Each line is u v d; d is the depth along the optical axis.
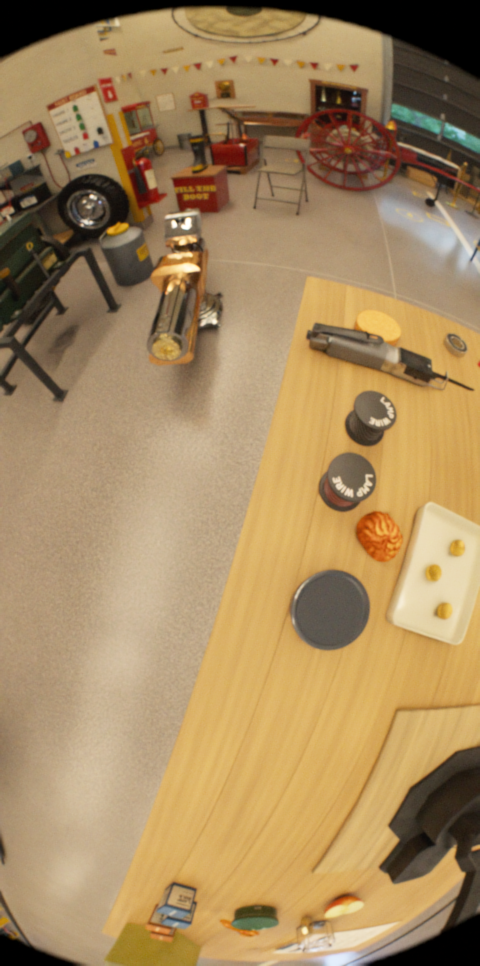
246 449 1.338
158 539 1.265
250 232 1.886
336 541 0.362
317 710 0.305
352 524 0.365
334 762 0.278
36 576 1.268
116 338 1.624
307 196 2.128
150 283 1.762
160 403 1.450
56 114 0.669
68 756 0.999
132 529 1.287
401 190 2.310
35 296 1.140
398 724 0.274
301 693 0.314
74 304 1.802
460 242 1.838
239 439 1.355
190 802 0.275
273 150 3.050
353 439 0.393
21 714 1.071
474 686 0.277
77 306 1.788
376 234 1.828
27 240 0.958
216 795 0.277
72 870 0.676
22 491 1.401
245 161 2.293
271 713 0.310
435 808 0.183
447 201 2.255
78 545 1.290
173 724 1.037
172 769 0.294
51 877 0.606
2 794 0.889
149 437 1.402
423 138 1.747
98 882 0.644
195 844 0.245
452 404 0.397
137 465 1.368
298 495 0.382
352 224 1.889
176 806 0.273
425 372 0.376
